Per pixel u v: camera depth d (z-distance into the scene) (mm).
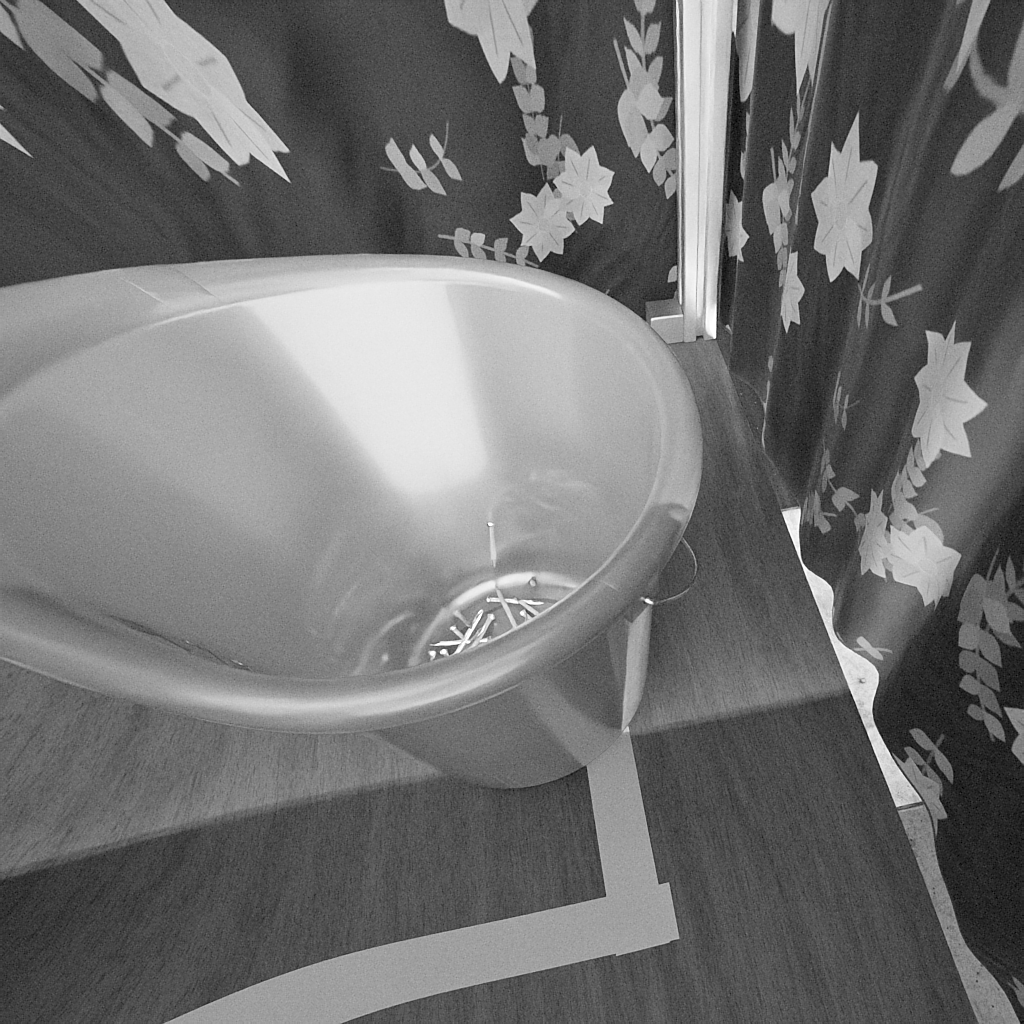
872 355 367
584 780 465
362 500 409
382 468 406
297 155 557
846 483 455
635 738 482
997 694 329
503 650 215
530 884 429
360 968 401
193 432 311
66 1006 404
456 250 622
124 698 211
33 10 540
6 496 252
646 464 342
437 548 483
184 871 430
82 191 586
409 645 501
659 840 445
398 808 452
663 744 480
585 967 405
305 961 403
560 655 224
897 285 326
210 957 407
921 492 354
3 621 216
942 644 365
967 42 269
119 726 479
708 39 512
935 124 284
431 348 361
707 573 561
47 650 212
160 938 414
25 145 575
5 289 284
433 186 579
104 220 598
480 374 379
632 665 378
